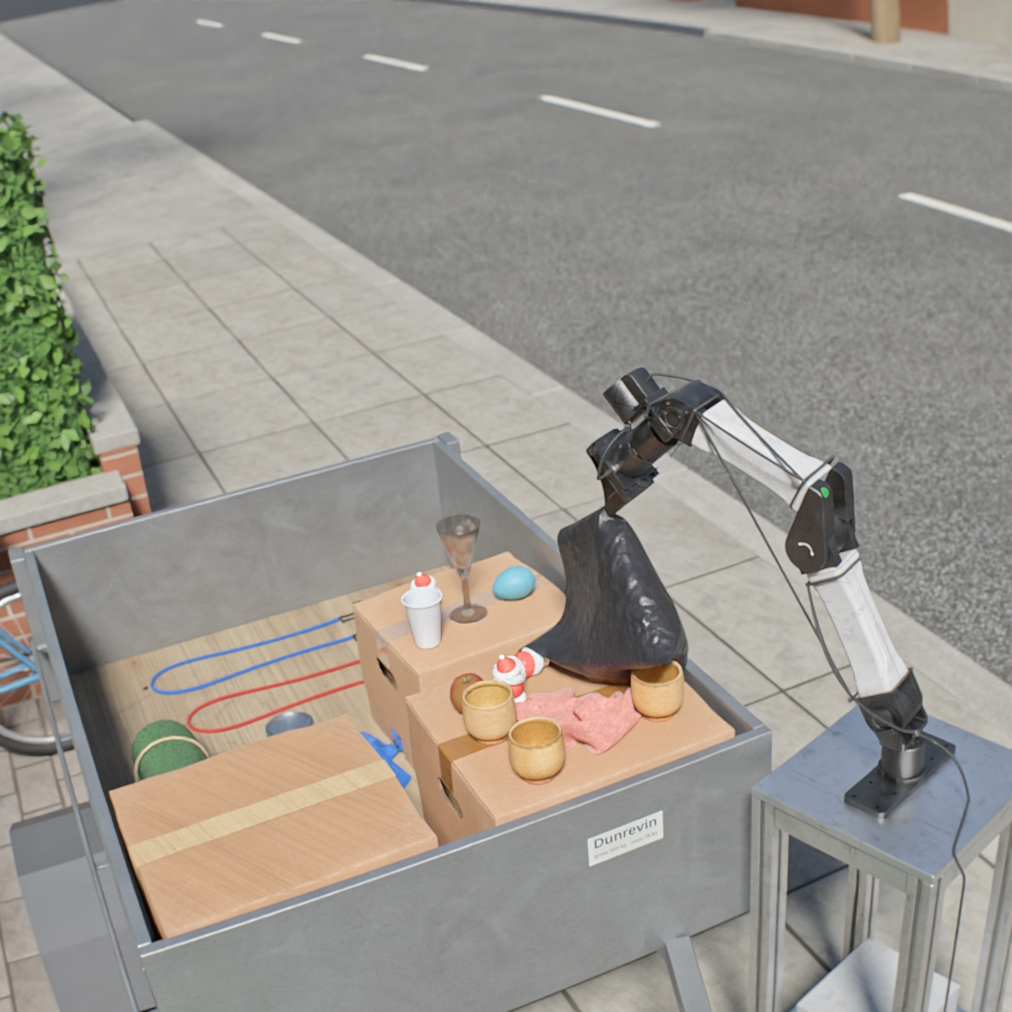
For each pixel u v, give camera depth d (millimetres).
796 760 1928
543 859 1844
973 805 1788
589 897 1911
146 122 12745
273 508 2910
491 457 4729
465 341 5851
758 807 1889
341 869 1774
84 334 4348
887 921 2545
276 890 1742
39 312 3360
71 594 2784
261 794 1932
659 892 1969
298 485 2915
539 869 1848
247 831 1858
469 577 2545
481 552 2896
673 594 3774
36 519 3381
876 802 1807
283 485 2900
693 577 3850
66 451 3525
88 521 3456
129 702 2732
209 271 7349
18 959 2654
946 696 3198
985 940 2000
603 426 4877
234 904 1722
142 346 6266
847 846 1780
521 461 4674
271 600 2990
